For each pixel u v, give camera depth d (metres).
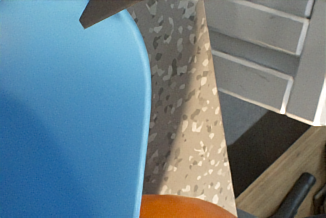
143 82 0.206
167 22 0.278
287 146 2.204
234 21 0.406
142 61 0.203
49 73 0.221
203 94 0.302
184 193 0.311
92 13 0.125
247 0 0.406
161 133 0.292
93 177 0.222
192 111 0.300
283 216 1.808
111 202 0.220
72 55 0.215
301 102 0.386
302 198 1.837
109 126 0.216
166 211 0.251
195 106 0.301
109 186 0.220
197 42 0.291
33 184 0.231
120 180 0.217
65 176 0.227
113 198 0.220
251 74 0.401
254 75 0.400
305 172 1.863
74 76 0.218
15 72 0.222
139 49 0.201
